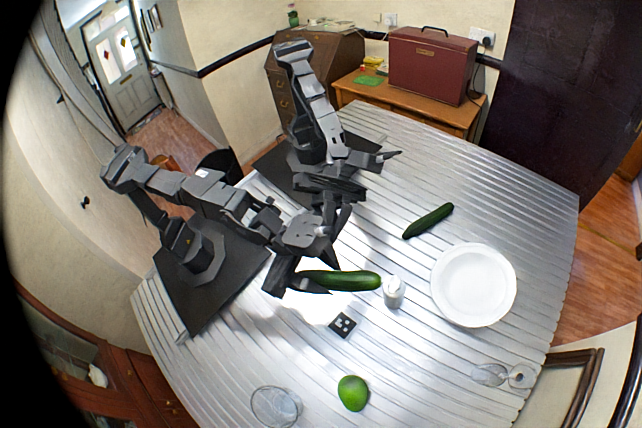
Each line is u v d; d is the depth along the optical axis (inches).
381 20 55.49
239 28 53.70
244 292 22.04
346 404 13.82
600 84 33.92
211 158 69.11
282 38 63.14
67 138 16.28
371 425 13.61
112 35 61.18
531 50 39.55
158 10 42.93
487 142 61.04
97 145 34.53
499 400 14.44
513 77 45.69
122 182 9.47
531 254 25.64
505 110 52.12
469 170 34.69
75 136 20.57
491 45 44.80
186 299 19.24
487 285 22.77
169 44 53.26
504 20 39.96
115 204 32.86
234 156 65.53
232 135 69.86
